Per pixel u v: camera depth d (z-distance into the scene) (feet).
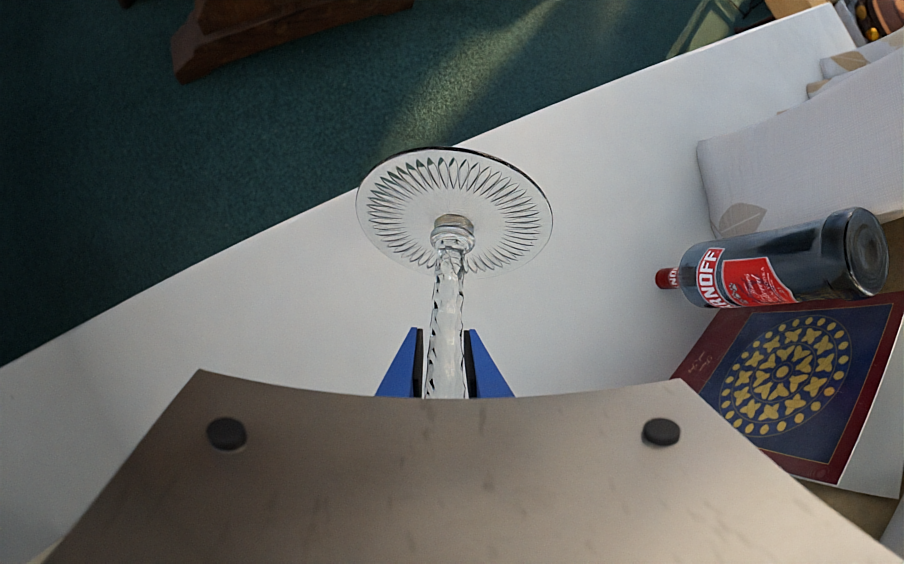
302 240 0.543
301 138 2.248
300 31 2.313
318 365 0.487
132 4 1.533
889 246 1.294
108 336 0.251
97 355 0.223
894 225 1.410
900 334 0.604
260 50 2.151
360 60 2.651
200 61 1.757
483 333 0.671
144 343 0.297
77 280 0.896
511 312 0.715
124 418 0.216
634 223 0.933
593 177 0.915
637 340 0.834
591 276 0.832
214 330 0.395
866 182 0.644
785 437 0.522
